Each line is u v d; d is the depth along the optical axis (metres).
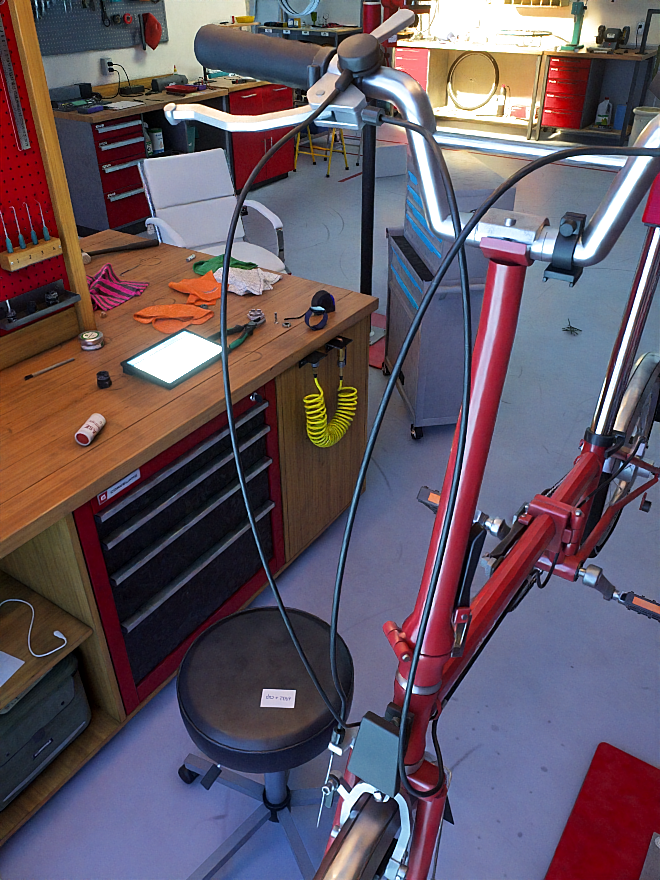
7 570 1.893
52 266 2.009
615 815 1.811
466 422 0.482
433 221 0.541
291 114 0.517
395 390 3.595
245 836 1.679
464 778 1.907
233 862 1.734
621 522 2.756
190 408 1.803
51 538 1.637
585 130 7.973
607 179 6.879
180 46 6.038
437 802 0.701
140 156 5.352
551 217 5.910
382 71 0.509
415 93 0.502
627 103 7.581
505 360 0.561
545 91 7.990
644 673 2.180
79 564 1.627
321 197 6.432
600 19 7.892
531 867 1.721
